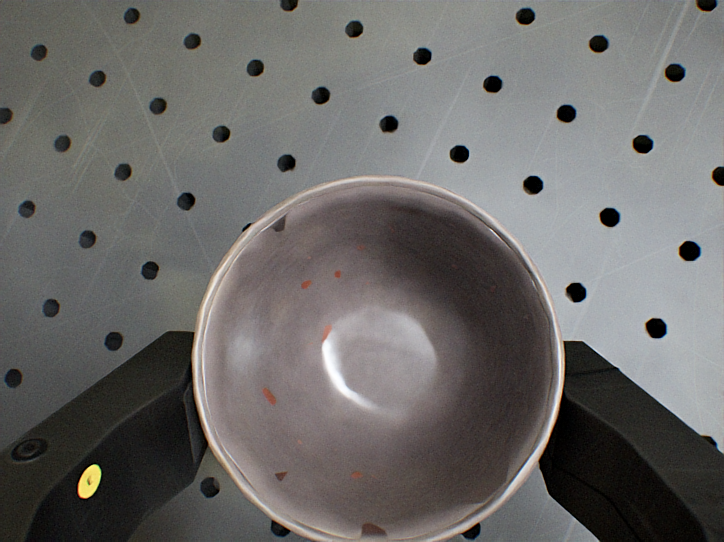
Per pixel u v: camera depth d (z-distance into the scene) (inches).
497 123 7.86
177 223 8.12
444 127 7.93
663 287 7.35
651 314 7.32
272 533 7.42
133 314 8.01
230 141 8.21
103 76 8.74
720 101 7.60
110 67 8.56
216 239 8.03
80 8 8.75
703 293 7.29
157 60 8.50
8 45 8.79
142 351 5.20
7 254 8.32
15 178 8.47
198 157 8.23
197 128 8.29
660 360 7.23
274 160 8.11
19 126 8.58
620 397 4.63
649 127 7.65
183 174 8.22
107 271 8.13
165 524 7.57
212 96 8.34
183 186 8.19
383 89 8.09
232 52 8.40
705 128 7.57
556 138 7.75
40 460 4.03
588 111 7.76
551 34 7.95
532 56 7.94
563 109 7.94
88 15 8.72
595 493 4.61
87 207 8.29
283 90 8.24
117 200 8.26
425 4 8.20
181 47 8.49
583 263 7.49
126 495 4.58
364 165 7.97
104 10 8.71
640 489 4.12
